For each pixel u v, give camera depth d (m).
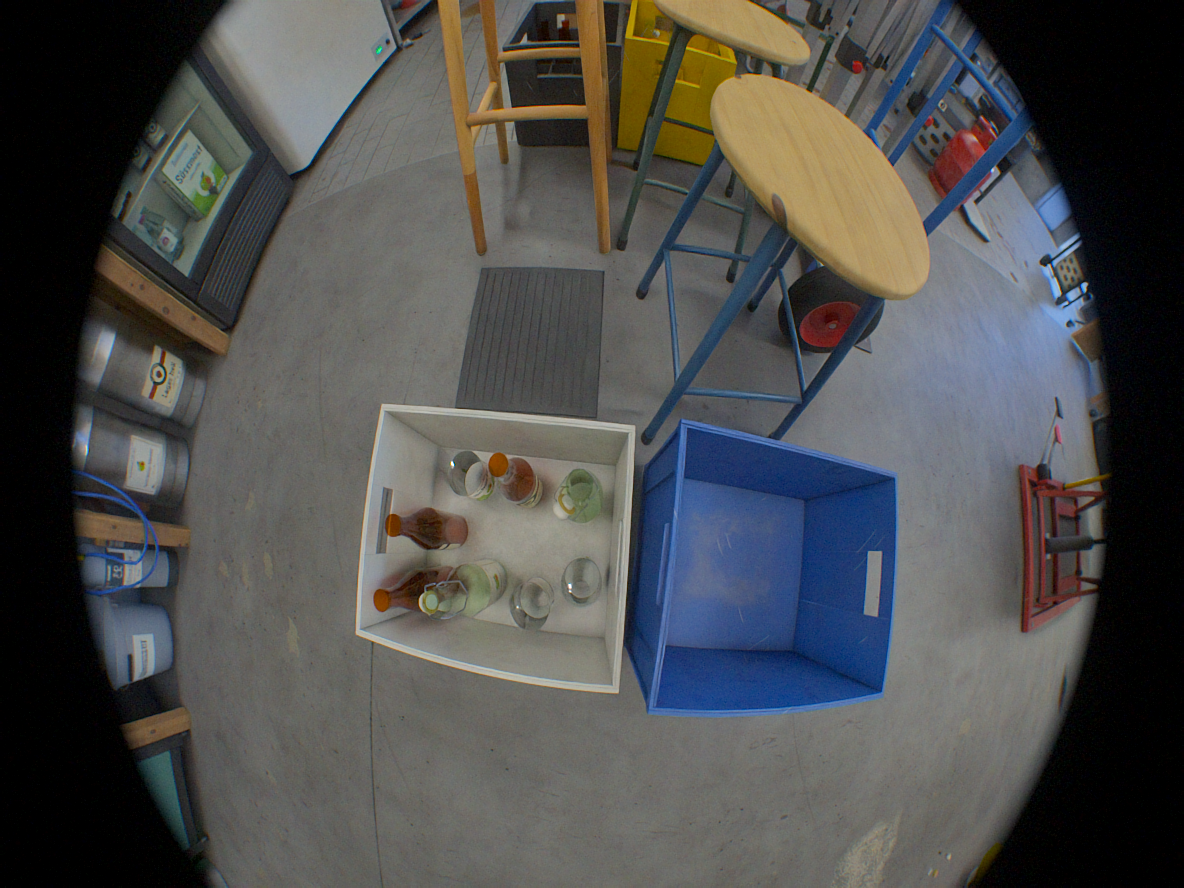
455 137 0.841
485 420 0.437
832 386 0.685
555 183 0.785
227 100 0.378
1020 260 0.986
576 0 0.283
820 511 0.557
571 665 0.422
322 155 0.875
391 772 0.507
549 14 0.652
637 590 0.546
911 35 0.253
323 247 0.761
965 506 0.629
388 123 0.887
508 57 0.502
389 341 0.691
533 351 0.679
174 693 0.456
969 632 0.552
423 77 0.958
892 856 0.421
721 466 0.503
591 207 0.766
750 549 0.602
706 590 0.587
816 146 0.227
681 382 0.462
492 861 0.475
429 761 0.520
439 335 0.692
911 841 0.423
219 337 0.653
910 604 0.581
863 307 0.299
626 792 0.519
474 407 0.655
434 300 0.711
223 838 0.362
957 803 0.424
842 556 0.470
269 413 0.656
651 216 0.764
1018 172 1.411
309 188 0.832
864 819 0.468
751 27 0.294
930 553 0.605
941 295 0.783
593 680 0.379
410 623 0.458
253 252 0.706
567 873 0.474
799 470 0.439
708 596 0.585
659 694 0.352
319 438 0.645
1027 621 0.508
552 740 0.541
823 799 0.494
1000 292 0.851
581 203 0.769
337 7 0.571
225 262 0.597
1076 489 0.643
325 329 0.701
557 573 0.591
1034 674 0.478
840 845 0.457
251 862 0.366
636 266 0.730
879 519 0.392
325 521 0.609
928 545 0.609
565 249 0.737
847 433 0.663
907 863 0.403
